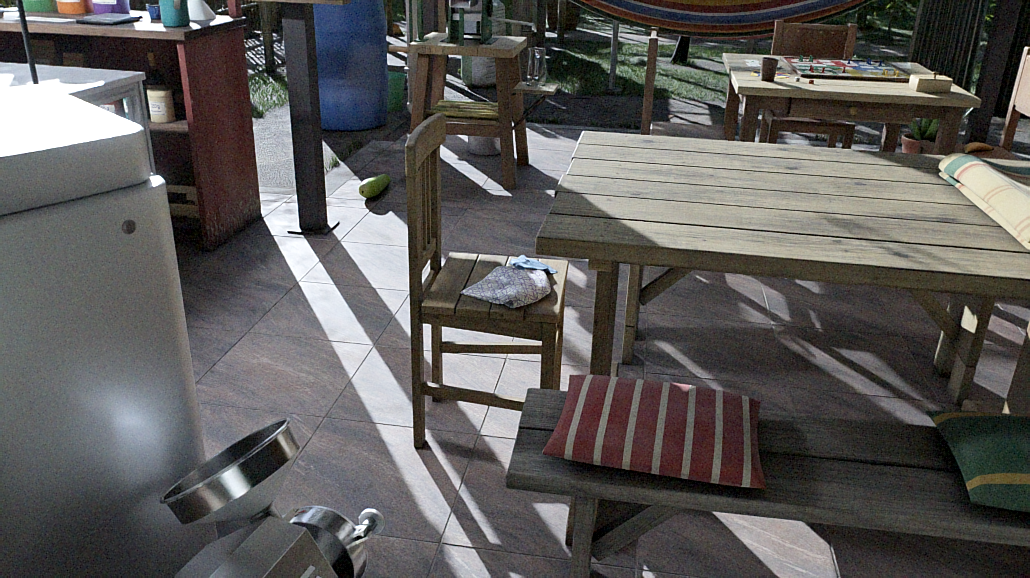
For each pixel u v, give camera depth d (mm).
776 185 1976
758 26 5098
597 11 5229
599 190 1899
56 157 1340
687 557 1920
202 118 3364
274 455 1531
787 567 1899
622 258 1603
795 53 4318
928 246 1627
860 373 2732
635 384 1589
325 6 5177
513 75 4638
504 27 7020
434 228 2274
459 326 2118
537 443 1537
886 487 1447
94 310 1427
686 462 1415
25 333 1349
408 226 2027
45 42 3625
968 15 5079
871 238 1658
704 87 7356
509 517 2029
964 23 5099
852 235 1671
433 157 2195
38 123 1473
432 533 1969
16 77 2936
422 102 4385
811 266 1545
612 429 1468
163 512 1654
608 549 1654
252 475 1495
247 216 3826
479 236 3791
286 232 3766
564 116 6117
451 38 4356
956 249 1616
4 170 1286
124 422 1530
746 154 2231
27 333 1351
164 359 1565
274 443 1540
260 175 4554
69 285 1381
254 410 2428
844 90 3247
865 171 2110
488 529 1987
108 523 1561
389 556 1895
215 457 1709
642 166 2094
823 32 4258
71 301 1391
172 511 1531
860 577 1877
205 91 3368
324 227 3815
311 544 1519
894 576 1883
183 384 1617
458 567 1869
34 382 1382
